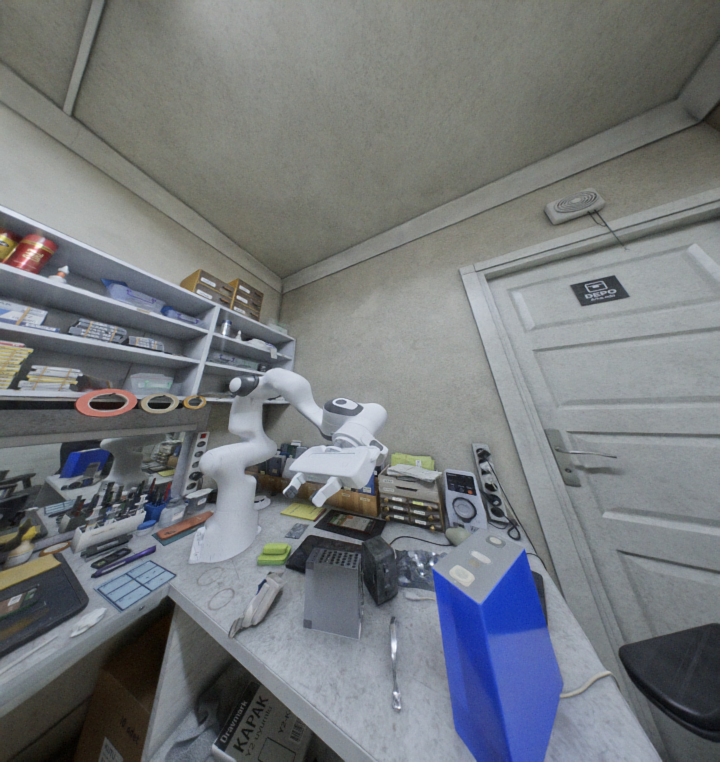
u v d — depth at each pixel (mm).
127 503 640
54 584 427
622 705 245
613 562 556
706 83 673
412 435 864
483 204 1039
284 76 652
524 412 698
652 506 557
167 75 644
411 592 396
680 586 501
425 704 249
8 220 515
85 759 494
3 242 517
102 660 617
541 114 750
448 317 955
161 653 594
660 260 707
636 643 349
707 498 521
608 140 816
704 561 495
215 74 645
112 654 634
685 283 661
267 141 807
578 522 608
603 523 585
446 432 806
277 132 782
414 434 861
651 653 334
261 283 1545
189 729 387
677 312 647
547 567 575
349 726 233
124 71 635
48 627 344
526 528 619
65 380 535
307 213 1106
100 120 739
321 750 360
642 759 207
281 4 536
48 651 315
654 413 605
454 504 607
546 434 699
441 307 989
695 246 677
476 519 575
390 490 690
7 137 643
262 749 353
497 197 1009
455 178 953
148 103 701
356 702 252
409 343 1010
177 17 550
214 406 1048
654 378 628
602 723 231
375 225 1188
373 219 1150
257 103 707
